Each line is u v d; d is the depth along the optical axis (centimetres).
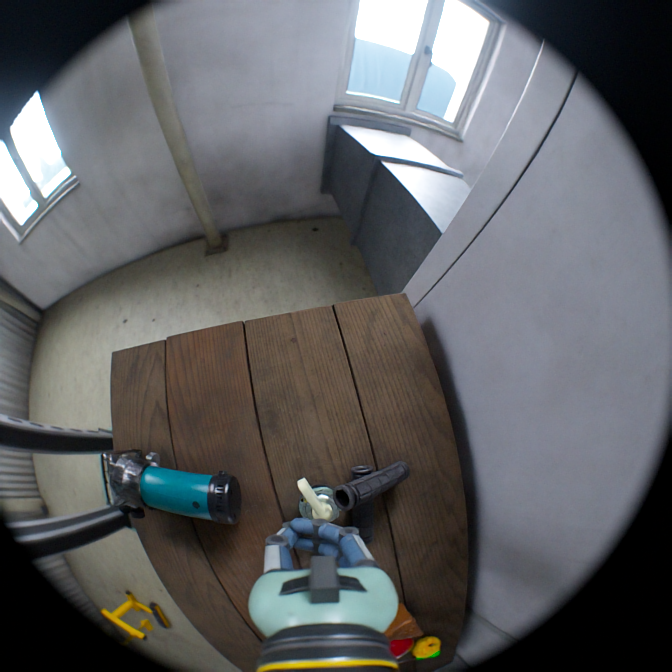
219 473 21.2
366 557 8.9
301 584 5.7
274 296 111.5
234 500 19.9
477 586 14.3
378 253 77.2
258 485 24.7
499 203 18.5
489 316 25.9
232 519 17.4
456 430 35.8
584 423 9.1
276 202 118.7
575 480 7.5
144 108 34.8
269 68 40.8
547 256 13.9
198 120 55.2
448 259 32.5
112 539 40.9
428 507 24.1
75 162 31.8
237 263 118.5
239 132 69.5
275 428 28.3
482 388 28.7
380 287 82.1
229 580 16.2
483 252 24.3
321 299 113.0
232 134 69.3
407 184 50.3
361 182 73.4
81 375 80.1
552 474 11.9
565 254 11.2
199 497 17.6
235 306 107.6
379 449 28.0
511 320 21.8
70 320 92.3
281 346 33.0
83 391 76.7
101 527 23.4
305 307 110.4
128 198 73.7
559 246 11.8
